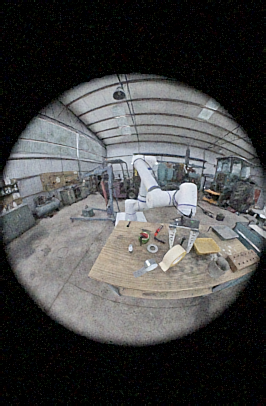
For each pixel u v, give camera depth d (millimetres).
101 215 2671
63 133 2604
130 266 390
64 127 2424
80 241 1532
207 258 368
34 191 2050
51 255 1057
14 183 1103
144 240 527
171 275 325
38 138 1534
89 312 468
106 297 671
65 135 2774
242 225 443
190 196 336
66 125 2532
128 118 3784
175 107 2443
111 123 4183
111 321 422
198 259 379
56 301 447
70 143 3305
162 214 2728
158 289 270
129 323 417
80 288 711
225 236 497
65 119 2281
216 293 503
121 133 5503
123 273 351
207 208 3218
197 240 494
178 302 574
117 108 2922
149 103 2500
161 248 500
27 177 1606
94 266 372
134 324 407
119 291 633
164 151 6771
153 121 3945
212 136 3659
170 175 3488
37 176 2069
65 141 2928
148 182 507
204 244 473
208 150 5581
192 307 472
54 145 2408
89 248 1391
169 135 5127
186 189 350
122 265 394
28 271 596
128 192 3944
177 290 251
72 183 4125
